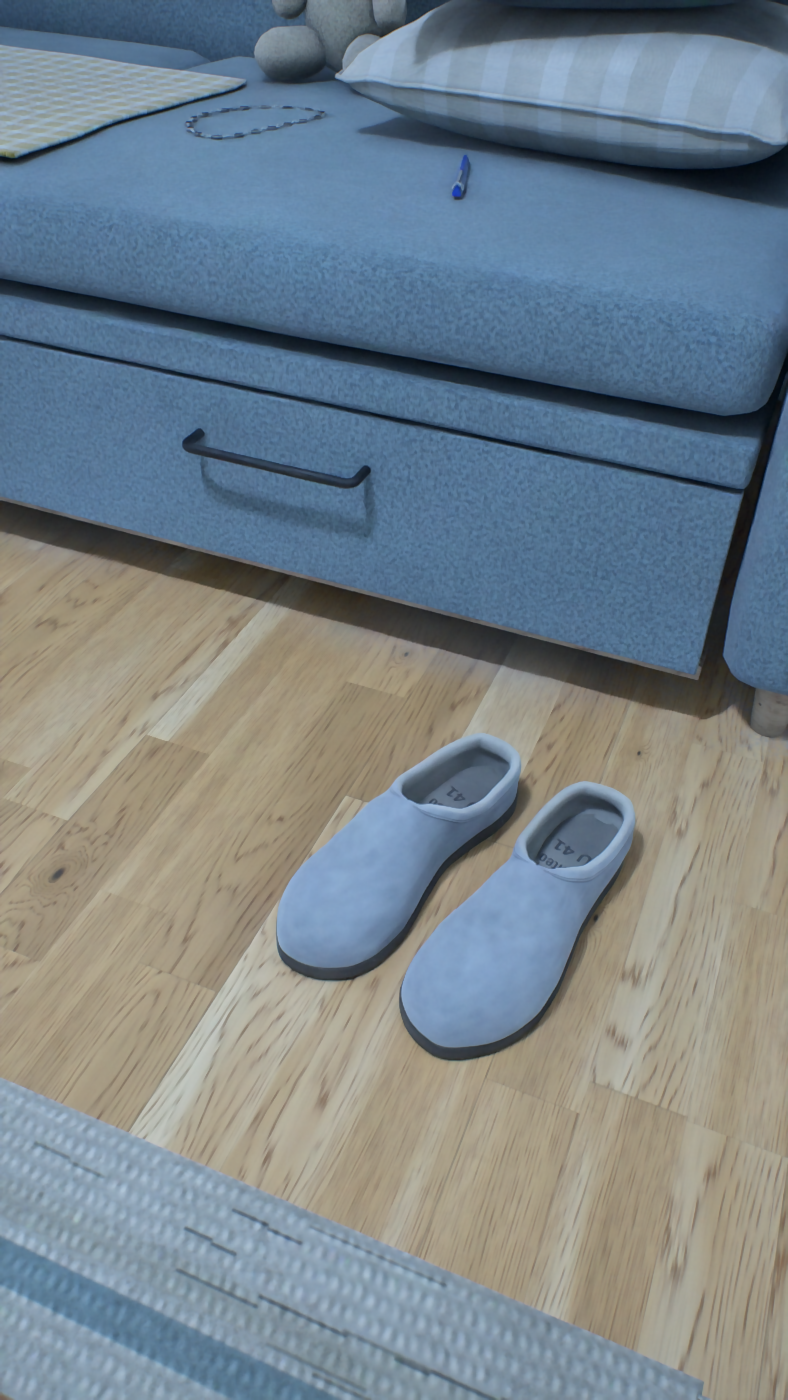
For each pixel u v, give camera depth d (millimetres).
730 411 881
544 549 1026
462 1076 792
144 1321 651
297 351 1013
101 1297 661
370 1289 670
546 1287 680
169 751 1050
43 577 1275
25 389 1154
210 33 1582
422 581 1101
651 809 1012
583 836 965
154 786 1012
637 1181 735
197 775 1026
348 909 843
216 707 1104
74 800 994
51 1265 674
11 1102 757
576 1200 724
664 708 1128
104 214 990
